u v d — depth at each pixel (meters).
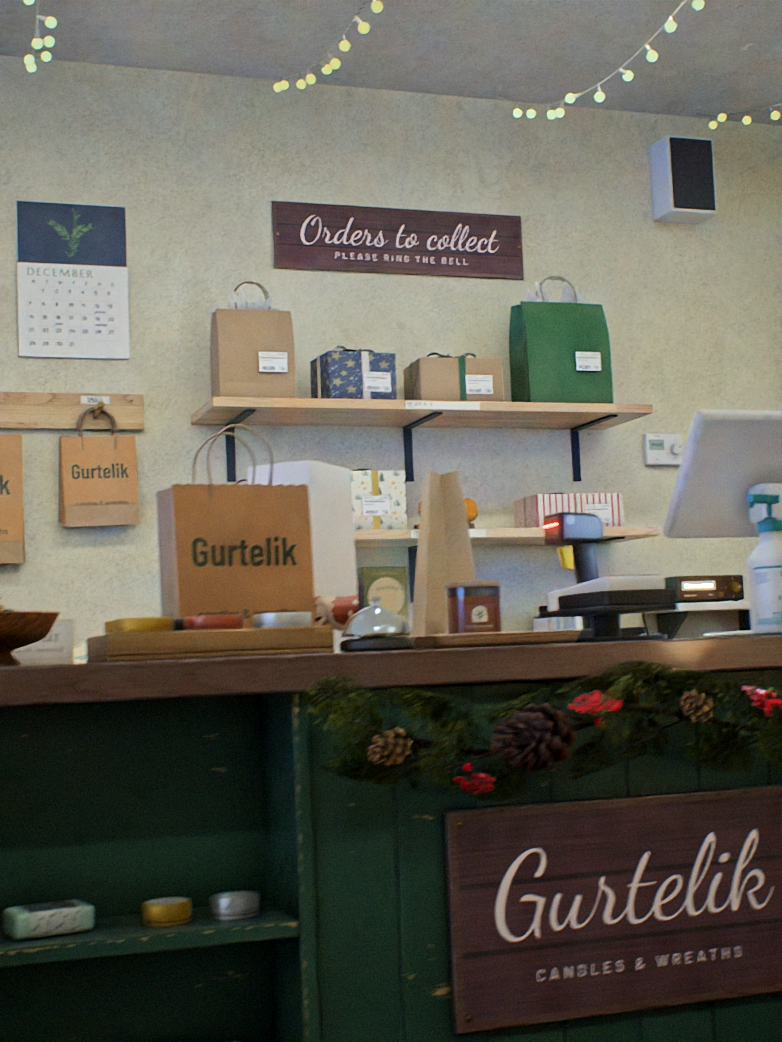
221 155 3.829
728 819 1.742
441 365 3.731
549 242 4.113
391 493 3.649
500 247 4.049
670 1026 1.705
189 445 3.726
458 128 4.057
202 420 3.671
